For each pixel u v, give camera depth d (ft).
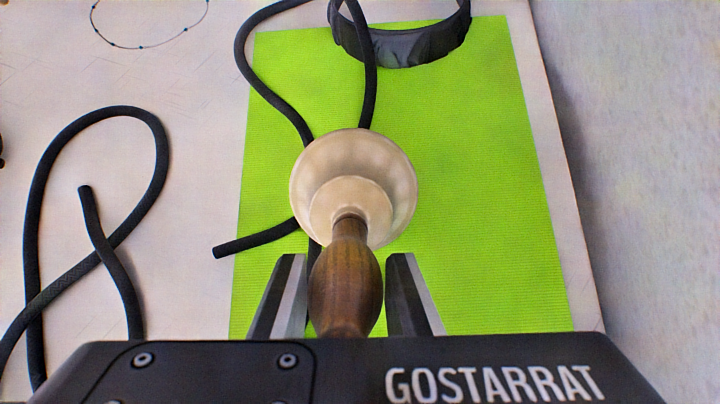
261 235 1.155
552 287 1.098
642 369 1.010
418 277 0.378
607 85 1.117
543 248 1.139
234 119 1.363
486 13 1.483
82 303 1.152
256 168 1.280
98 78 1.462
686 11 0.803
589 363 0.212
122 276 1.130
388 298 0.407
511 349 0.221
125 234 1.199
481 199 1.203
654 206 0.940
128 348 0.211
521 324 1.066
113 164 1.321
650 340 0.974
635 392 0.194
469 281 1.115
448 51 1.399
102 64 1.486
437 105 1.334
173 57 1.479
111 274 1.128
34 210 1.238
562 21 1.376
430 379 0.199
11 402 0.223
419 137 1.292
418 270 0.393
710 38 0.746
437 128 1.301
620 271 1.097
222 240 1.204
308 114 1.346
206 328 1.110
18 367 1.093
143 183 1.289
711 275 0.774
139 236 1.222
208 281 1.159
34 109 1.425
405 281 0.370
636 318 1.030
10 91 1.463
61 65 1.496
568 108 1.369
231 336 1.092
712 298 0.773
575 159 1.336
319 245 1.124
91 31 1.553
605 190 1.157
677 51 0.837
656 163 0.926
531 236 1.154
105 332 1.118
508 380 0.199
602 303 1.200
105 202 1.270
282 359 0.207
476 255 1.141
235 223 1.222
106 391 0.186
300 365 0.206
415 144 1.283
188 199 1.260
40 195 1.267
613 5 1.063
